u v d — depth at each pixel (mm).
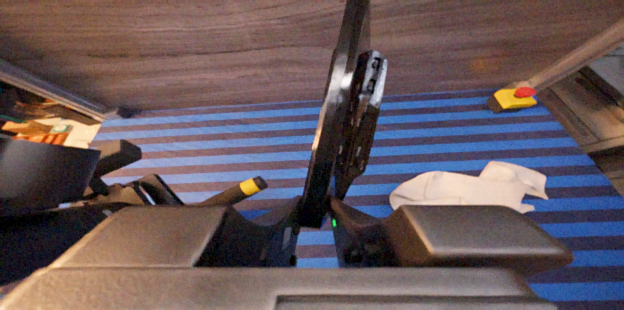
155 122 614
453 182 449
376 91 181
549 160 471
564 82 894
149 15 337
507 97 509
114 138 593
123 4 318
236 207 464
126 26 355
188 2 319
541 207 421
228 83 521
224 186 492
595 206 415
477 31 393
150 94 555
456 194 437
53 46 390
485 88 587
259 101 611
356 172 181
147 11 331
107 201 198
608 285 350
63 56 415
